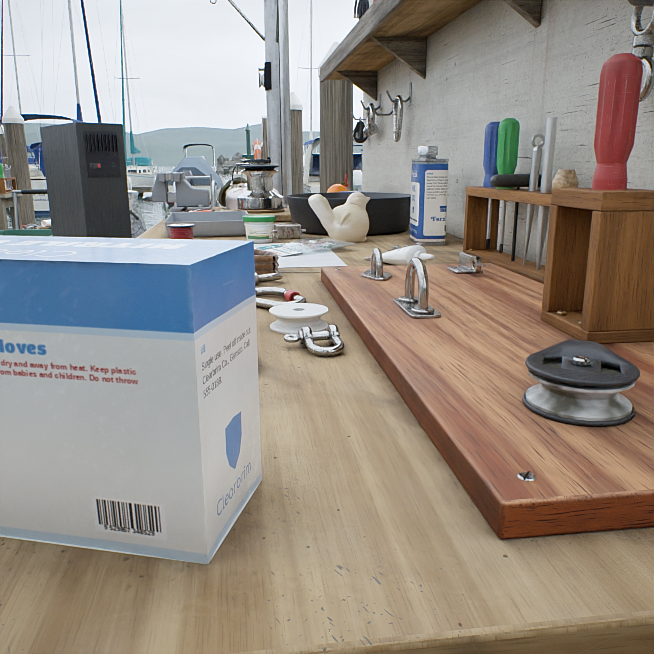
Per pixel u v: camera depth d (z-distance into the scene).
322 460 0.334
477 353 0.459
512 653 0.215
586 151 0.817
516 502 0.259
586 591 0.231
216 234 1.349
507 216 1.069
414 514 0.283
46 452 0.251
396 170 1.822
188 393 0.230
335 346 0.514
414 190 1.209
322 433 0.368
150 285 0.223
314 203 1.212
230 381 0.263
